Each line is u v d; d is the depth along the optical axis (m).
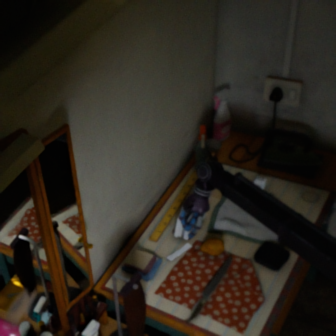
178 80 2.261
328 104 2.348
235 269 2.070
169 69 2.161
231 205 2.312
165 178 2.456
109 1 1.100
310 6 2.153
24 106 1.491
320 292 2.858
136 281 1.727
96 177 1.935
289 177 2.386
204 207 2.033
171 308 1.998
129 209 2.240
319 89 2.332
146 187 2.314
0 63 0.925
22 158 1.328
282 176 2.398
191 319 1.934
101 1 1.077
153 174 2.334
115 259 2.229
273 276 2.018
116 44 1.783
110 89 1.836
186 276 2.088
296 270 2.021
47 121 1.598
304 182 2.348
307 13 2.175
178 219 2.155
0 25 0.907
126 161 2.090
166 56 2.105
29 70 0.960
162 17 1.986
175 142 2.428
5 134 1.460
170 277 2.098
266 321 1.892
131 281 1.726
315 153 2.439
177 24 2.102
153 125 2.192
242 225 2.214
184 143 2.518
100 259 2.156
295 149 2.390
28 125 1.530
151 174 2.317
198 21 2.251
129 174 2.144
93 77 1.729
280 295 1.957
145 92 2.051
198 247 2.180
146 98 2.072
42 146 1.371
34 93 1.510
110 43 1.752
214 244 2.092
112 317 2.233
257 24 2.320
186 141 2.531
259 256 2.065
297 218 1.685
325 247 1.619
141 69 1.972
